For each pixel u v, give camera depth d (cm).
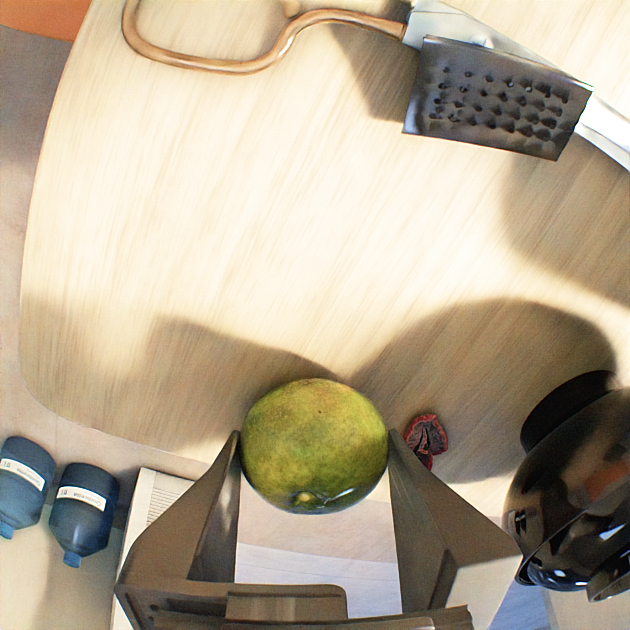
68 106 10.8
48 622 99.7
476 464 22.3
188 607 9.5
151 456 134.9
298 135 12.1
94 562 129.8
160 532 11.1
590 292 16.0
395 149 12.5
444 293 15.7
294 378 17.6
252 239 14.0
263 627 8.2
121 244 13.7
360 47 10.7
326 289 15.3
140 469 136.5
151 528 11.3
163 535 11.0
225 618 8.5
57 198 12.5
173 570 9.8
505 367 18.1
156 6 9.4
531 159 12.7
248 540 171.6
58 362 16.5
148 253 14.0
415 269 15.0
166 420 18.7
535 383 18.9
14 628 92.1
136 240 13.7
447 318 16.3
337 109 11.7
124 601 9.2
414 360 17.5
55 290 14.5
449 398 19.0
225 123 11.8
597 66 10.6
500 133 11.0
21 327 15.4
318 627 8.3
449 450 21.3
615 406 14.2
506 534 10.8
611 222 14.1
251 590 9.3
